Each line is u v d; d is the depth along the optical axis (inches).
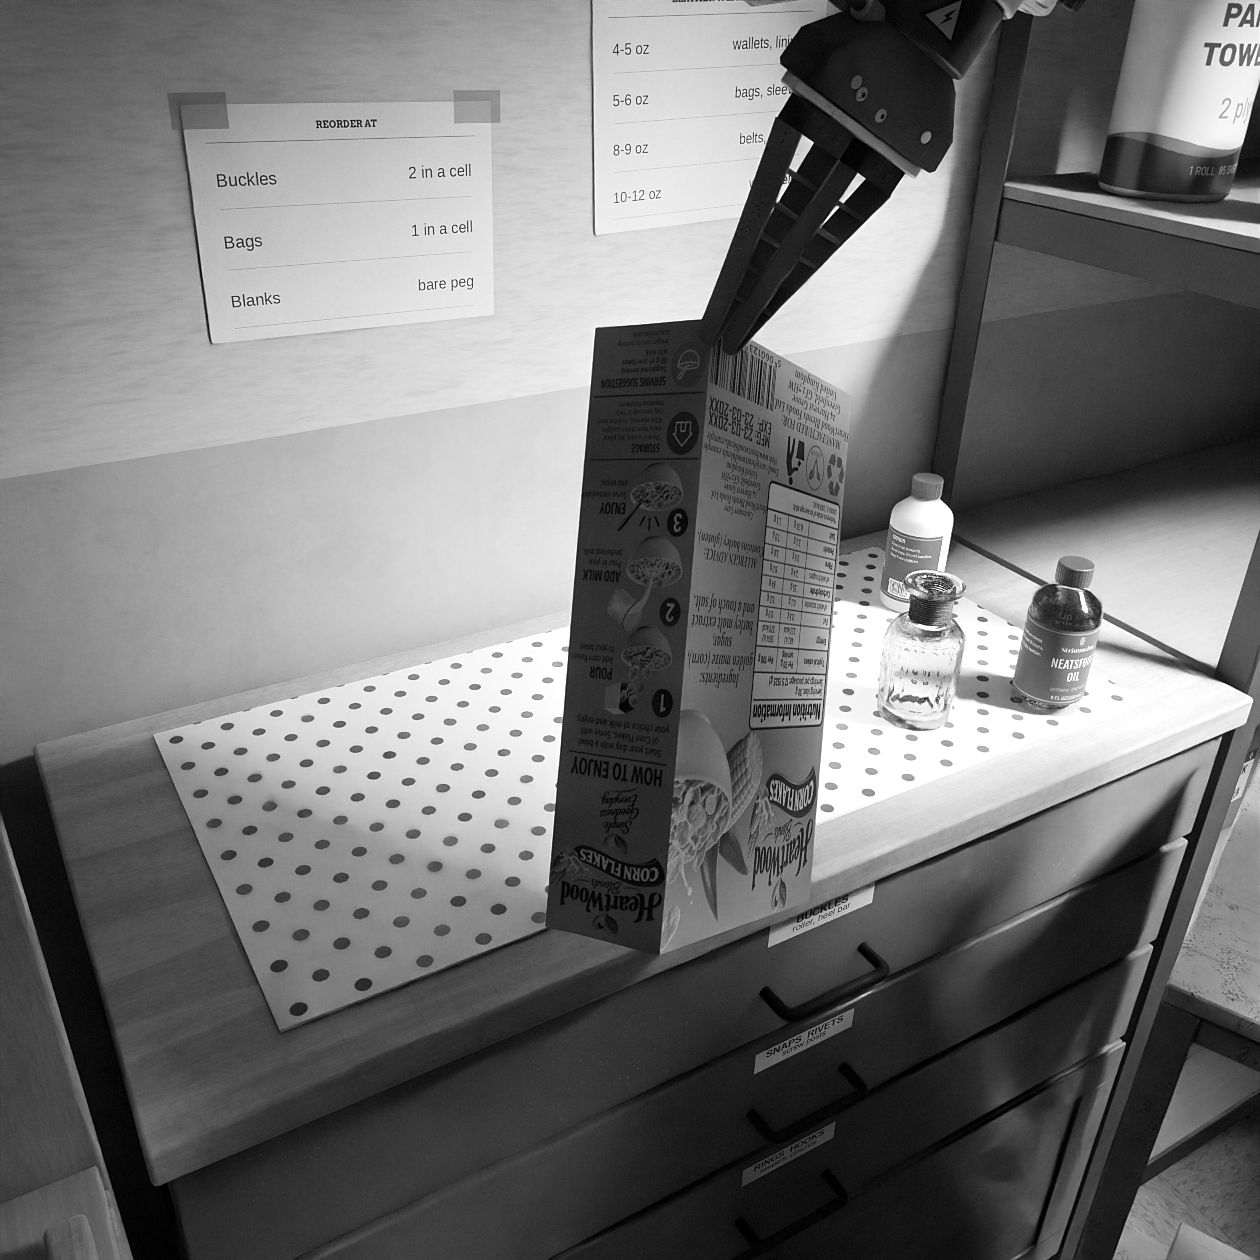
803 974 36.27
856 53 19.86
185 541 38.76
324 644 43.08
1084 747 39.59
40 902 41.81
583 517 24.67
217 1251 28.50
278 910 31.81
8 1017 21.03
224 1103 26.60
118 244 33.94
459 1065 30.02
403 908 31.99
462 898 32.38
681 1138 36.81
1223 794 45.78
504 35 36.88
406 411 40.73
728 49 40.85
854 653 44.40
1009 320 53.81
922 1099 44.09
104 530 37.27
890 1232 47.84
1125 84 44.38
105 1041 45.83
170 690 40.79
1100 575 50.90
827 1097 40.37
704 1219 39.74
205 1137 26.05
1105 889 44.19
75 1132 22.90
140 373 35.78
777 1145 40.16
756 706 26.06
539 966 30.43
